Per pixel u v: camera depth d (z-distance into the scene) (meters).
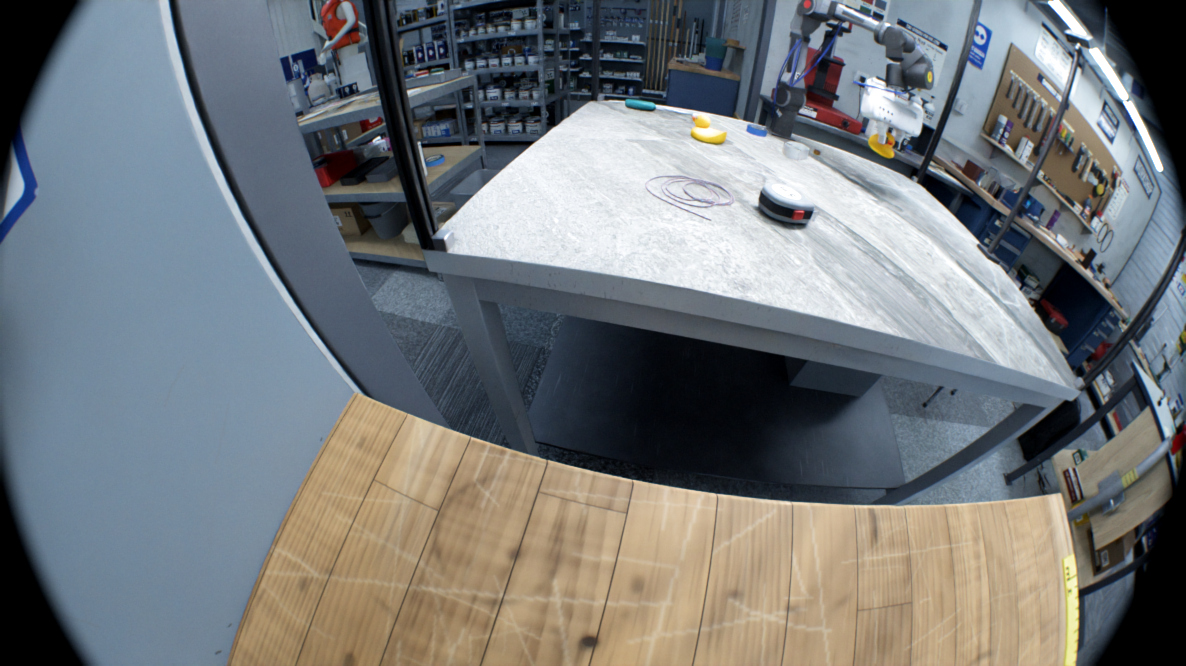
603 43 4.240
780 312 0.307
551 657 0.090
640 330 1.099
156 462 0.051
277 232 0.129
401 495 0.131
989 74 0.767
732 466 0.787
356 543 0.112
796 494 0.926
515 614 0.101
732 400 0.922
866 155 1.591
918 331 0.285
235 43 0.063
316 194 0.148
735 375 0.981
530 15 2.347
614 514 0.132
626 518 0.131
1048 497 0.085
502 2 2.202
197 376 0.072
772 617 0.096
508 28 2.245
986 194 0.912
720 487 0.967
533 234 0.374
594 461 1.038
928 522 0.108
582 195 0.443
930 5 0.720
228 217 0.077
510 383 0.592
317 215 0.154
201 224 0.066
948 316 0.306
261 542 0.096
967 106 1.005
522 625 0.098
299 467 0.127
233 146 0.088
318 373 0.140
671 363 1.011
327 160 1.575
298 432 0.127
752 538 0.121
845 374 0.855
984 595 0.067
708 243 0.371
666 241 0.370
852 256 0.379
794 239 0.393
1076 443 0.692
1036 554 0.064
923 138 1.274
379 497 0.129
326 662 0.071
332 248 0.172
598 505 0.135
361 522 0.119
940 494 0.817
